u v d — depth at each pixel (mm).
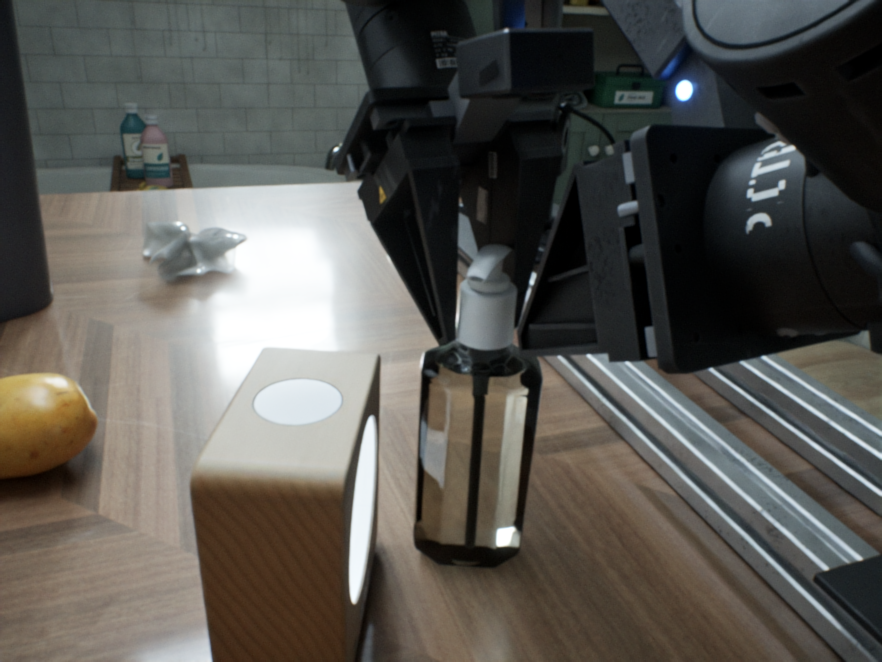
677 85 239
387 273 828
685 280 212
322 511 284
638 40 241
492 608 396
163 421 539
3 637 362
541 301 298
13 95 609
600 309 242
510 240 365
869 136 128
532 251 368
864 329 203
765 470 457
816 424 526
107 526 436
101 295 731
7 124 608
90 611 379
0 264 645
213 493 283
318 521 287
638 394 534
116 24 2130
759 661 375
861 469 503
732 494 443
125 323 679
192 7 2181
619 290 234
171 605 386
